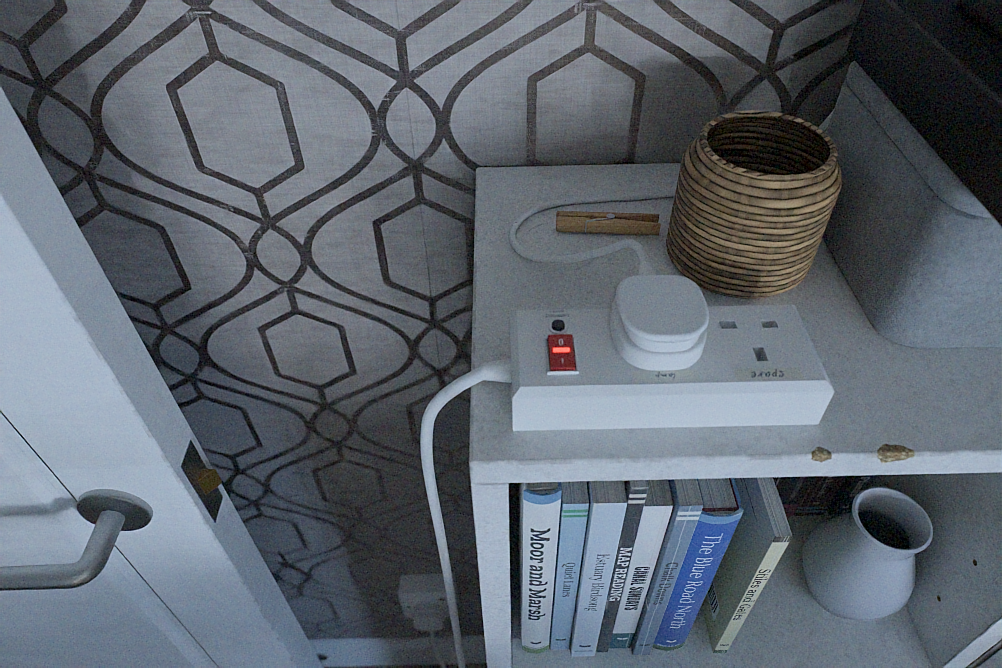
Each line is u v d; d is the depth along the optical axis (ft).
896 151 1.252
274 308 2.170
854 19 1.564
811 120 1.740
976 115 1.062
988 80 1.055
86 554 1.583
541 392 1.135
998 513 1.648
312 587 3.568
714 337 1.208
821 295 1.430
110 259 2.022
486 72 1.639
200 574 1.959
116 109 1.691
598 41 1.591
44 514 1.724
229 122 1.720
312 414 2.552
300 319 2.206
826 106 1.713
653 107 1.708
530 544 1.515
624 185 1.730
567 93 1.679
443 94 1.676
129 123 1.718
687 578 1.642
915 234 1.198
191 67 1.620
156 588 2.018
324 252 2.015
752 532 1.615
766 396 1.141
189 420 2.566
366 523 3.117
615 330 1.176
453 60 1.617
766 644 1.967
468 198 1.890
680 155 1.805
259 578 2.129
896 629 1.991
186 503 1.691
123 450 1.531
